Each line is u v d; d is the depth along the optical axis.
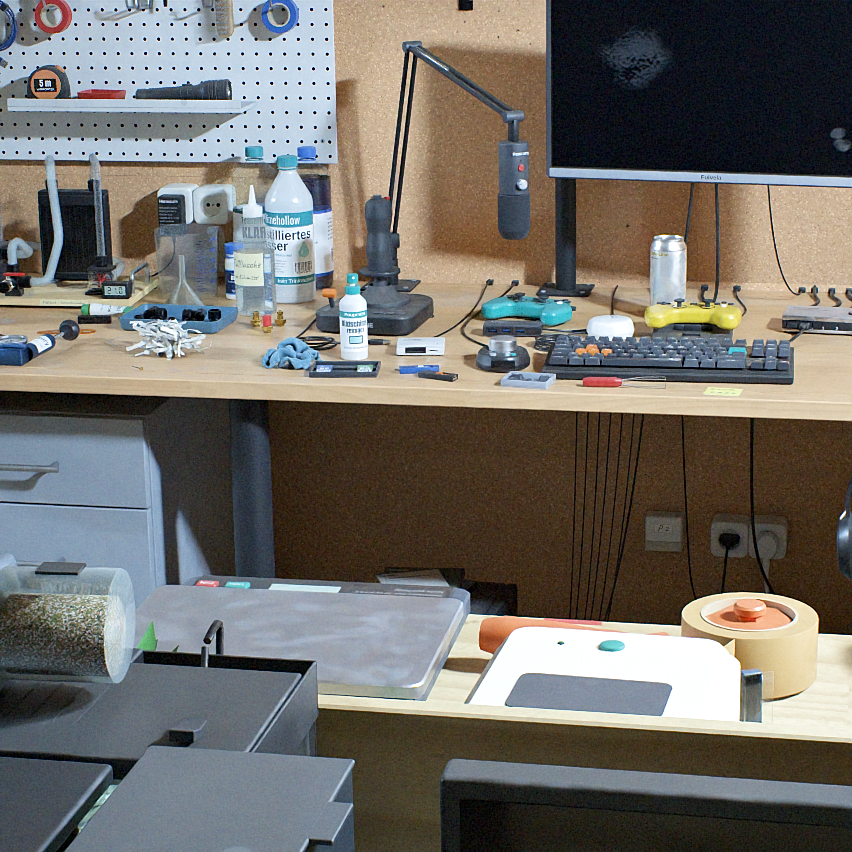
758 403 3.058
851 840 1.053
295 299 3.717
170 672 1.221
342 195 3.884
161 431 3.429
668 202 3.767
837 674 1.780
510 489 3.963
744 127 3.418
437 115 3.811
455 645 1.859
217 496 3.732
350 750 1.328
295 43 3.806
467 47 3.769
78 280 3.862
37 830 1.036
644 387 3.132
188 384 3.228
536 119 3.776
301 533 4.071
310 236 3.709
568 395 3.112
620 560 3.798
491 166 3.814
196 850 0.982
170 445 3.475
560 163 3.529
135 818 1.015
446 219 3.856
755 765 1.277
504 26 3.746
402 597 1.853
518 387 3.143
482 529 3.994
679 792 1.068
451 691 1.760
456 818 1.094
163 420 3.436
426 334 3.483
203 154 3.893
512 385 3.145
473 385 3.161
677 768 1.287
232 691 1.192
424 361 3.308
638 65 3.447
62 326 3.476
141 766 1.071
